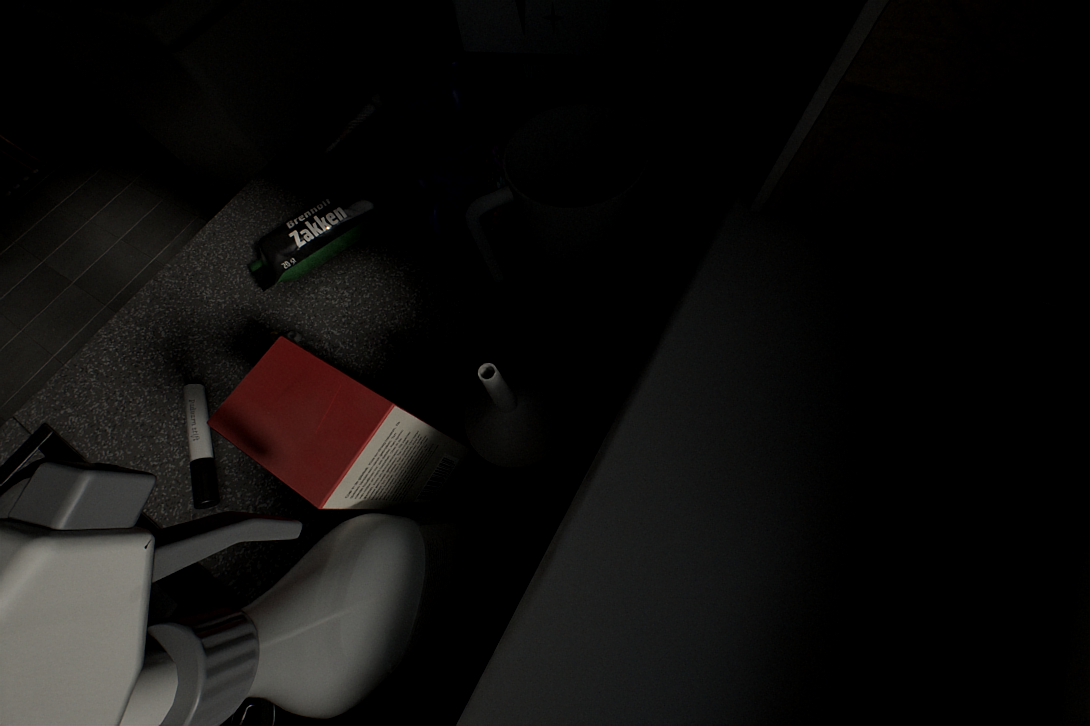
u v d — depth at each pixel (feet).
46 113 6.773
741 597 0.469
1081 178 0.432
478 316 1.269
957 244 0.554
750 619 0.460
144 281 5.626
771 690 0.434
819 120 0.511
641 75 1.110
